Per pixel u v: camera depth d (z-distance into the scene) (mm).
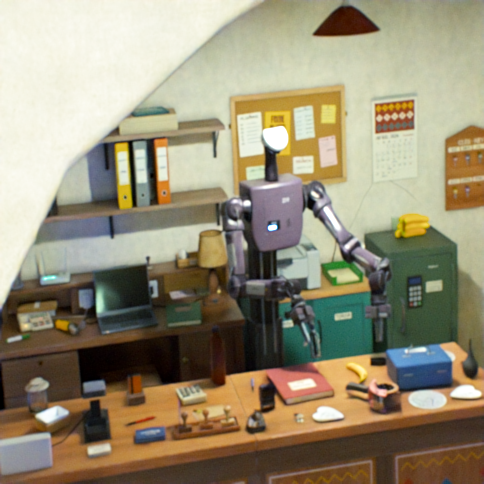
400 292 6012
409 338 6080
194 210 6159
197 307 5831
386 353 4371
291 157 6201
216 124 5859
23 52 1138
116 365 6171
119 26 1152
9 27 1130
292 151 6195
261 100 6097
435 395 4161
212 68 6017
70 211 5831
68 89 1154
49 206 1184
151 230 6130
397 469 4088
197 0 1163
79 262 6083
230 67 6038
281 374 4396
